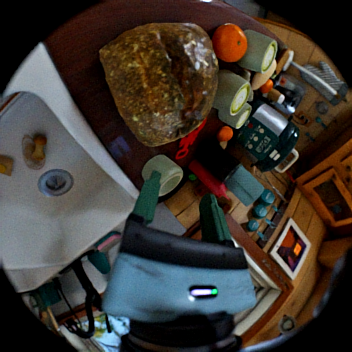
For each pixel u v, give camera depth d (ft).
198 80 0.293
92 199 1.350
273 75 1.043
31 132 0.485
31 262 0.517
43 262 0.658
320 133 1.450
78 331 0.325
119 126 0.525
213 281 0.174
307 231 1.504
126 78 0.234
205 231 0.413
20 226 0.592
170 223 1.709
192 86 0.309
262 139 1.202
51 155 0.743
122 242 0.170
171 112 0.343
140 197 0.306
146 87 0.264
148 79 0.247
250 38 0.360
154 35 0.177
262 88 1.075
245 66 0.565
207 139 1.345
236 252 0.257
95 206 1.320
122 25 0.180
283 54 0.612
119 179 0.768
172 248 0.203
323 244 1.270
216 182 1.375
